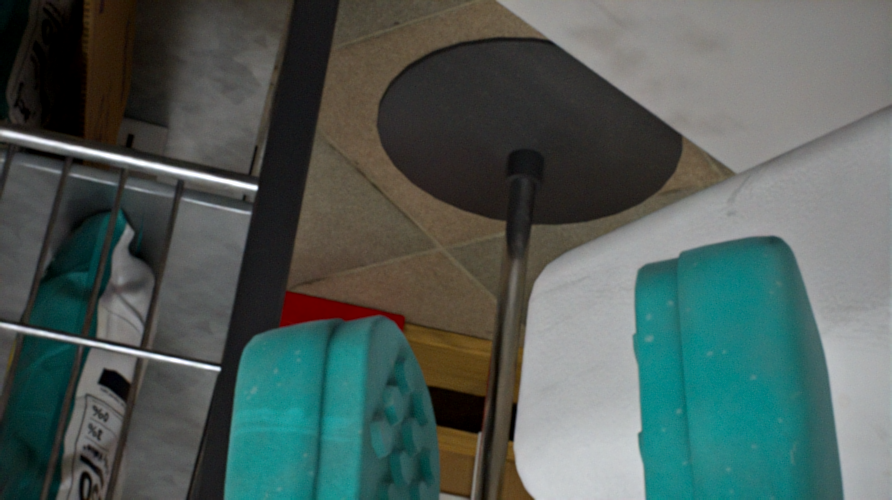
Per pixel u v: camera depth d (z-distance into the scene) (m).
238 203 1.043
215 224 1.054
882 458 0.233
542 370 0.259
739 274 0.134
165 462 1.311
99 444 1.008
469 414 2.405
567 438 0.250
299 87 1.065
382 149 1.949
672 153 1.886
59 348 1.015
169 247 1.014
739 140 0.491
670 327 0.133
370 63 1.834
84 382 1.013
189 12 1.522
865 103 0.472
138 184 1.036
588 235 2.036
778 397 0.127
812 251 0.231
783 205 0.238
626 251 0.258
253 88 1.596
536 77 1.803
